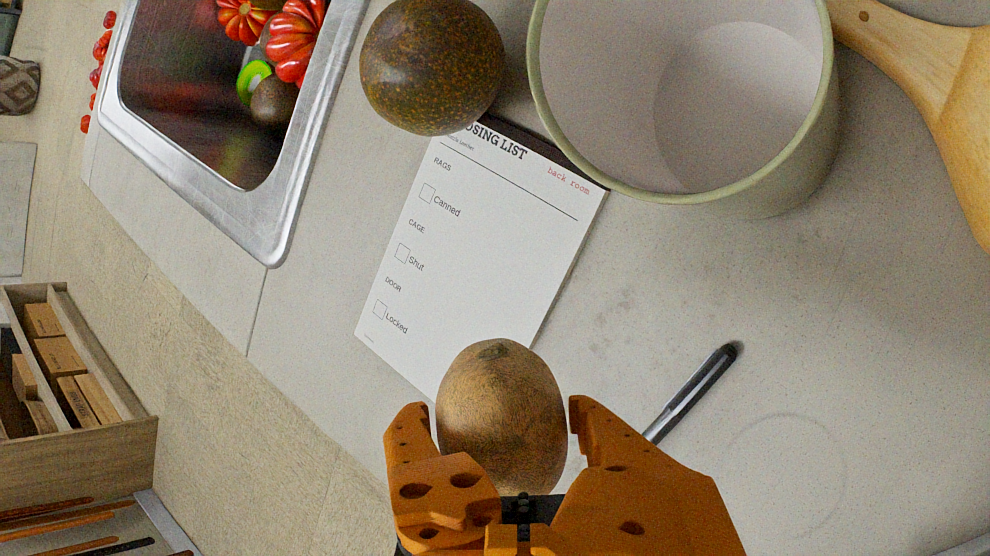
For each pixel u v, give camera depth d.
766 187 0.174
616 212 0.310
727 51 0.271
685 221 0.290
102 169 0.646
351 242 0.410
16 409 2.402
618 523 0.101
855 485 0.242
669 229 0.295
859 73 0.238
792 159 0.160
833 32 0.233
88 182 0.674
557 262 0.323
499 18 0.343
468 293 0.354
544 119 0.194
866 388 0.241
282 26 0.537
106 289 2.590
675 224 0.293
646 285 0.302
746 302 0.274
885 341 0.236
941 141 0.208
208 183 0.502
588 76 0.230
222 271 0.496
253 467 1.956
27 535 1.671
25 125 3.541
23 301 2.729
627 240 0.307
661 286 0.298
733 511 0.276
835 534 0.246
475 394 0.167
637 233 0.304
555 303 0.330
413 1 0.277
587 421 0.170
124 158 0.608
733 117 0.272
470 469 0.121
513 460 0.165
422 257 0.371
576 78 0.221
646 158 0.266
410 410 0.182
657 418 0.293
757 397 0.271
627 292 0.308
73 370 2.439
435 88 0.276
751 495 0.272
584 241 0.319
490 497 0.111
